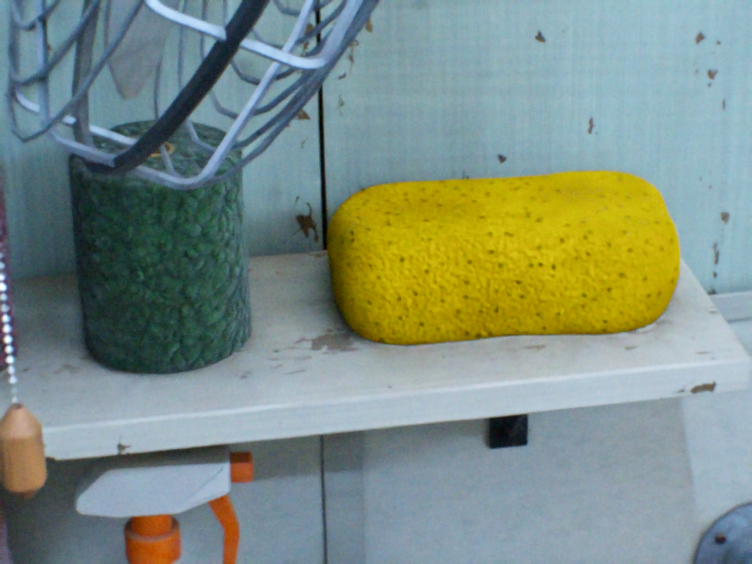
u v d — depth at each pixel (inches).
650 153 47.66
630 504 51.65
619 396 41.80
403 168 46.76
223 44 25.39
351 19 26.54
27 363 42.29
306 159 46.25
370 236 42.07
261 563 50.53
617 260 42.03
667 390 41.94
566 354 42.24
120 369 41.99
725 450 51.43
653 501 51.74
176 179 29.62
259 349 42.68
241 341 42.41
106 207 40.18
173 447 40.54
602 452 50.81
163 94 44.98
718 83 47.17
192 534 49.82
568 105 46.77
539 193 43.87
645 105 47.10
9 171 45.14
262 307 44.42
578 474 50.97
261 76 45.19
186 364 41.60
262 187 46.37
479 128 46.64
